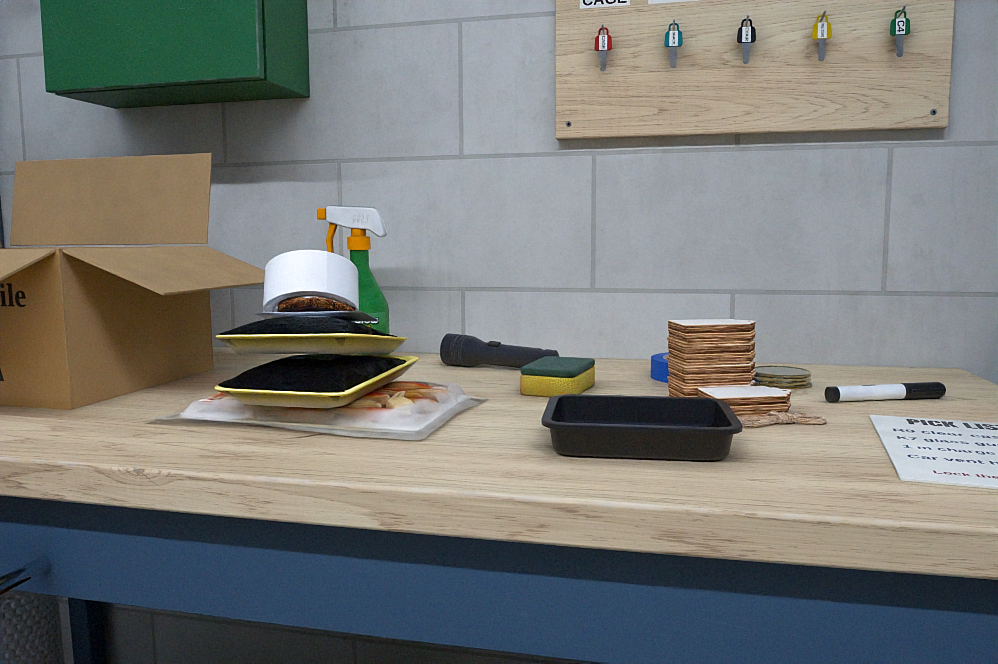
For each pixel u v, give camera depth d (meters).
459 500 0.524
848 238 1.020
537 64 1.084
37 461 0.603
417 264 1.161
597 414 0.695
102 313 0.824
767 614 0.506
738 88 1.011
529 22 1.079
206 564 0.601
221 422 0.726
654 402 0.688
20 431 0.693
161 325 0.923
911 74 0.963
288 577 0.586
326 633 1.278
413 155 1.142
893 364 1.027
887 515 0.472
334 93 1.158
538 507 0.512
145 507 0.584
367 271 1.067
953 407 0.771
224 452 0.623
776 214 1.037
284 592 0.588
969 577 0.457
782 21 0.989
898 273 1.011
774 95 1.002
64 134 1.274
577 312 1.115
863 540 0.467
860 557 0.469
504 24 1.088
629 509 0.498
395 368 0.781
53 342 0.776
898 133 0.991
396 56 1.129
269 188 1.201
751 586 0.506
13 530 0.642
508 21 1.086
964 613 0.478
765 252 1.046
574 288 1.112
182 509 0.576
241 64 1.024
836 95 0.986
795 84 0.995
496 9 1.088
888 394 0.801
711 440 0.580
